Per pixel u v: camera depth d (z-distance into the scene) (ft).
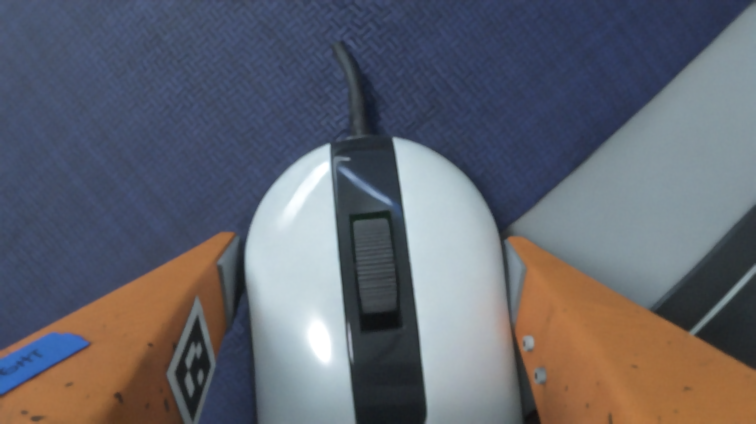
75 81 0.391
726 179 0.426
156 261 0.412
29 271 0.409
